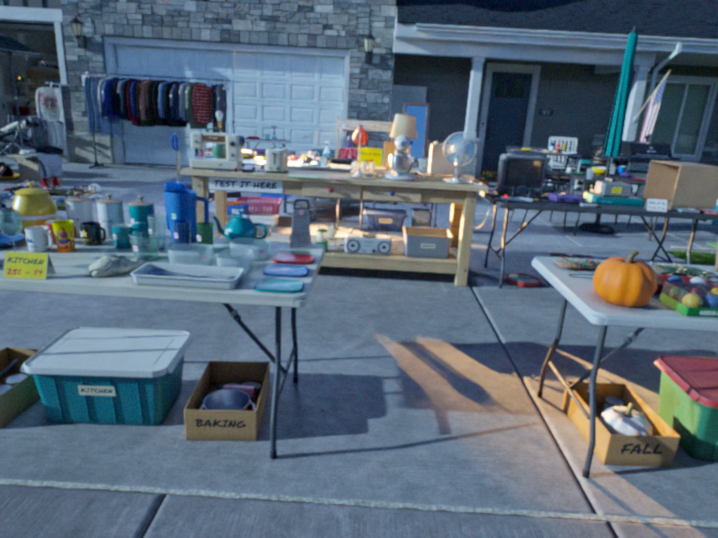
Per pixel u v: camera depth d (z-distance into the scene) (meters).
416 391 2.650
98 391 2.161
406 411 2.467
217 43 10.373
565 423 2.440
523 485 2.010
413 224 6.184
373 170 4.286
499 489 1.981
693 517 1.893
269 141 9.934
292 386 2.632
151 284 1.824
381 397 2.576
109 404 2.196
